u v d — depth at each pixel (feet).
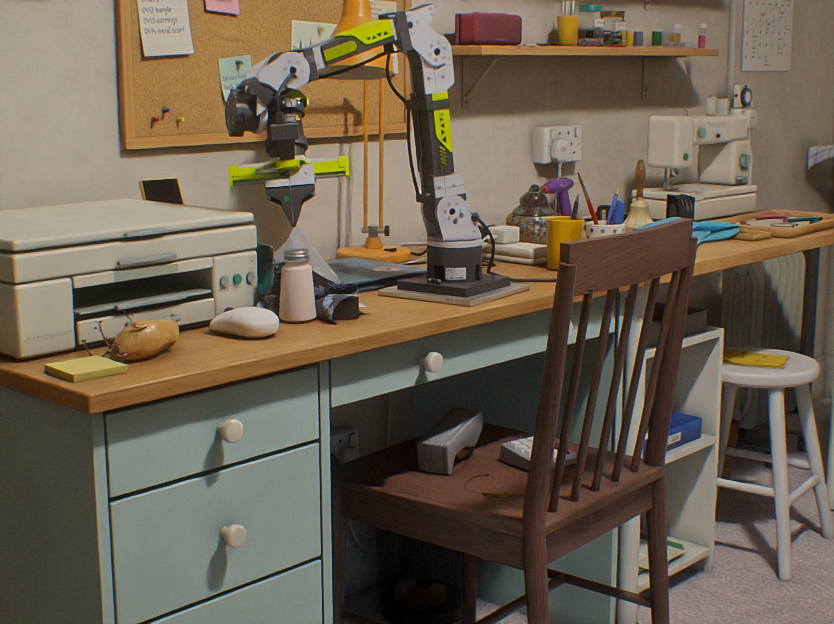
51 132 6.981
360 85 8.579
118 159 7.318
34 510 5.614
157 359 5.651
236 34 7.764
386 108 8.787
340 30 7.296
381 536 9.303
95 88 7.146
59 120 7.007
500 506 6.540
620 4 10.707
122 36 7.164
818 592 9.137
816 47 13.381
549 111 10.189
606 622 8.326
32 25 6.811
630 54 10.049
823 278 14.211
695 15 11.579
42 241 5.584
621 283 6.257
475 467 7.166
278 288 6.513
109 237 5.842
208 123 7.699
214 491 5.715
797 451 12.437
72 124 7.069
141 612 5.503
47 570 5.614
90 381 5.265
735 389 10.212
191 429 5.574
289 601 6.148
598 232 7.703
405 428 9.427
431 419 9.134
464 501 6.615
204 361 5.613
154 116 7.408
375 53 7.233
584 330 6.142
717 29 11.888
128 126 7.273
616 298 7.661
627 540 8.450
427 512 6.643
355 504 7.013
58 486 5.444
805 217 10.261
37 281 5.603
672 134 10.158
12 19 6.722
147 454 5.418
